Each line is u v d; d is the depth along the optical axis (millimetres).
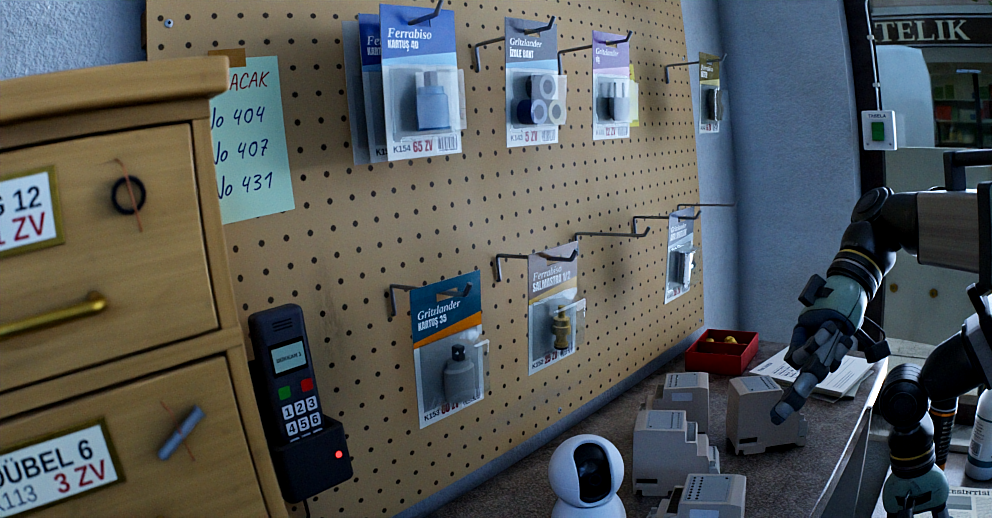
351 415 584
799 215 1235
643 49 956
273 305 517
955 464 998
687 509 491
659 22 996
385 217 604
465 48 668
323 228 552
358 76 532
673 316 1073
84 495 202
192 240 243
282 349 477
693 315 1137
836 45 1089
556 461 581
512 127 622
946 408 955
